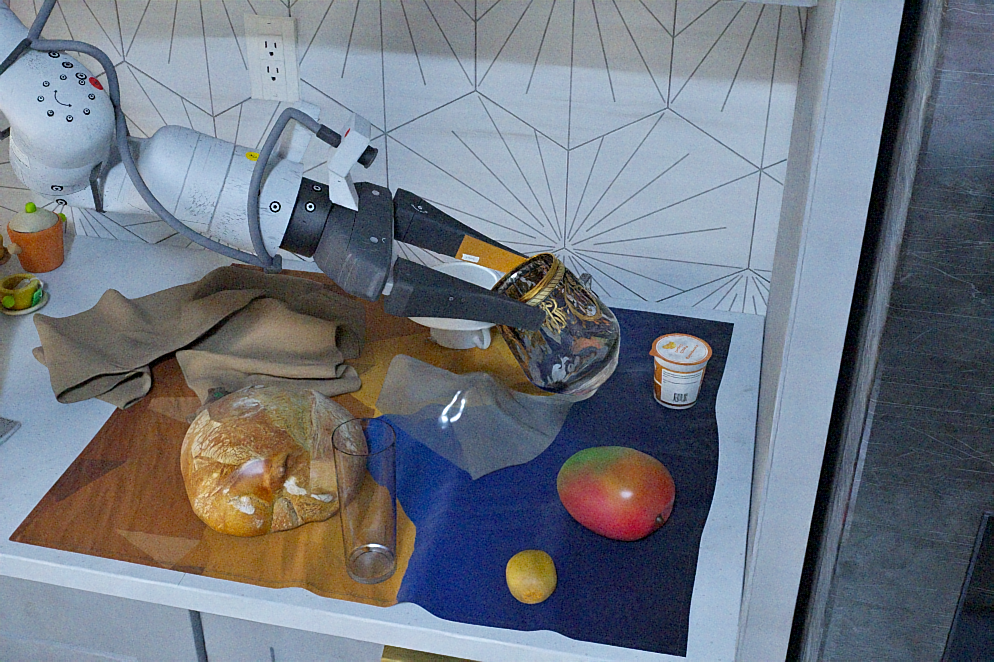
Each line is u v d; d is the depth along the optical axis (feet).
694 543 4.121
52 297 5.468
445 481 4.369
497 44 5.003
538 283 3.130
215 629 4.103
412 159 5.356
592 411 4.757
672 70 4.897
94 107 2.807
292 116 2.912
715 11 4.739
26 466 4.451
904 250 2.437
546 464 4.478
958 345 2.514
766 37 4.747
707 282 5.347
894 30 2.566
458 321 4.914
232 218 2.944
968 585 2.813
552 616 3.804
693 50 4.837
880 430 2.658
